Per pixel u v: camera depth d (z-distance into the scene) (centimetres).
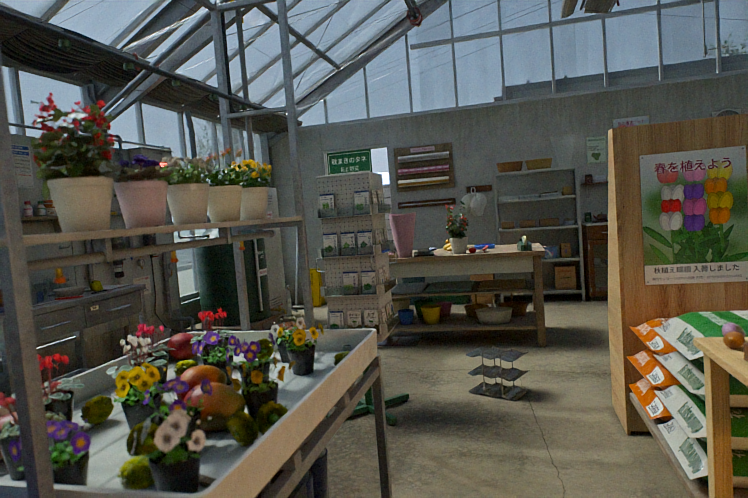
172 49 232.0
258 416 115.4
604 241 554.7
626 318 244.1
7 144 77.1
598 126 589.0
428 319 443.7
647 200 237.3
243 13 196.7
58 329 280.6
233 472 85.8
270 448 99.1
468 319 451.8
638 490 201.6
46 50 318.5
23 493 86.1
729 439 137.7
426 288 458.7
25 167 331.5
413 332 488.9
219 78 189.0
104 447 118.2
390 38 634.9
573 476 215.4
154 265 445.1
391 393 330.4
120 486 99.6
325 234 284.4
